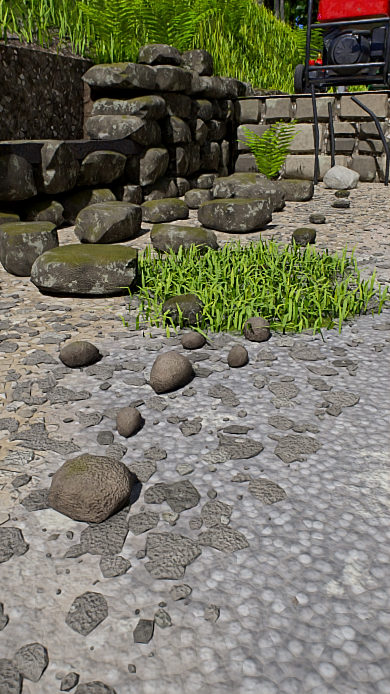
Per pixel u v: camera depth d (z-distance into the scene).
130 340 0.743
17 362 0.678
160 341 0.737
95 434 0.513
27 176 1.458
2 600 0.332
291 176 2.932
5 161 1.382
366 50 2.732
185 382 0.615
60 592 0.336
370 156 2.751
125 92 2.035
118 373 0.641
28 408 0.564
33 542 0.379
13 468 0.463
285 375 0.628
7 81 1.730
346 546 0.369
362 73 2.861
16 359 0.687
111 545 0.370
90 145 1.719
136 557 0.362
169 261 1.185
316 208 1.916
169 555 0.359
